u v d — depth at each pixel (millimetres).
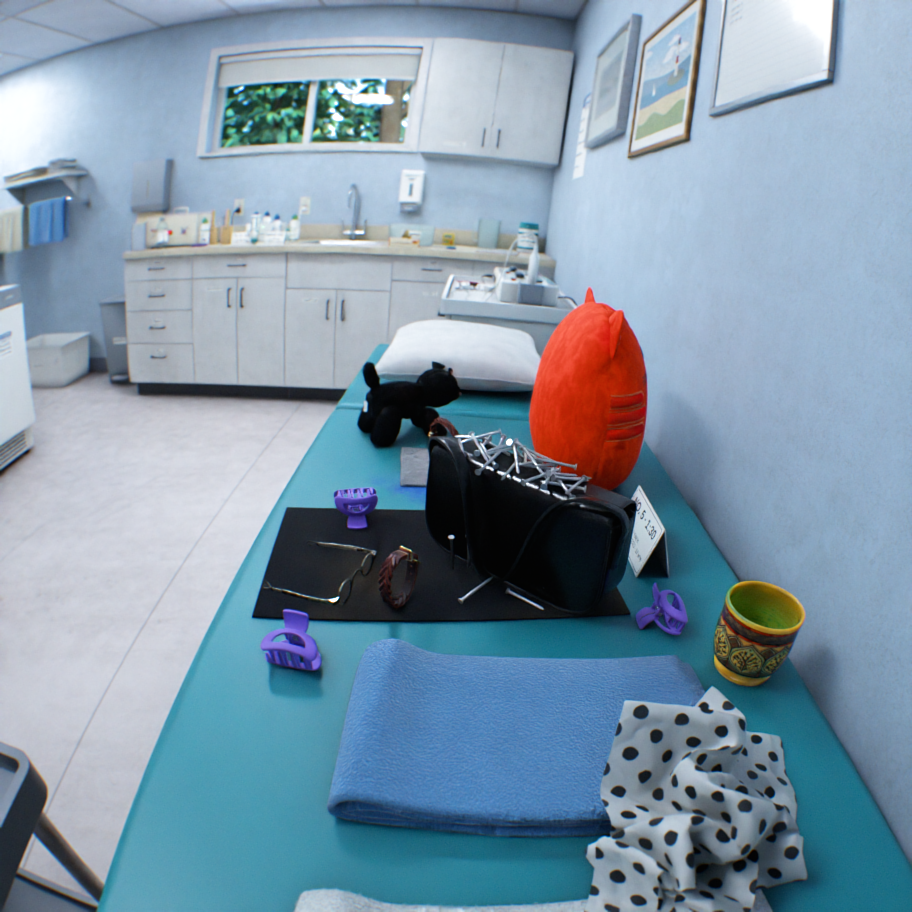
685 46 1113
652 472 1082
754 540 842
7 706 908
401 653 521
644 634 648
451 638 600
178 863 293
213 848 317
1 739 818
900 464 533
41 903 446
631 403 887
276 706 466
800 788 450
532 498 643
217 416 2796
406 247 2860
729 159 941
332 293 2874
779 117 751
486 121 2828
